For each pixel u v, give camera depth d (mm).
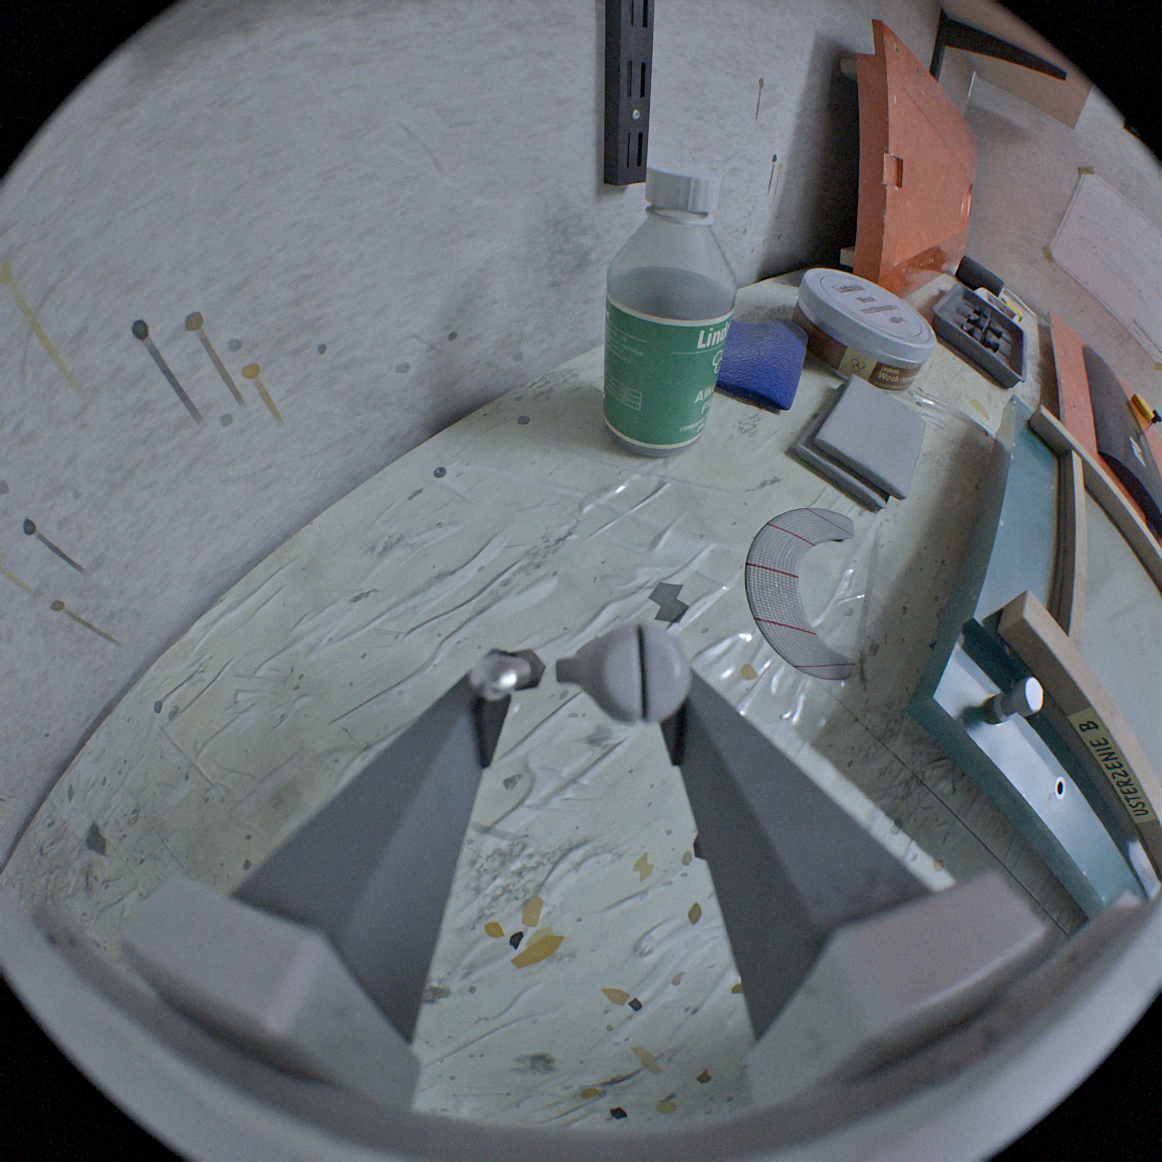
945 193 375
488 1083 97
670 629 197
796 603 197
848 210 391
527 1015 117
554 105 142
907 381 274
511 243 204
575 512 227
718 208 275
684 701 83
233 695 178
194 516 175
